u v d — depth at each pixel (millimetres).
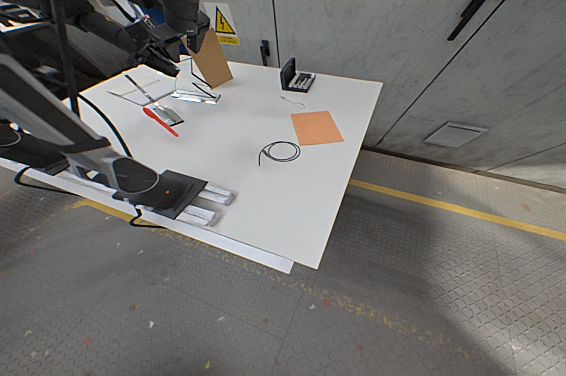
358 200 1194
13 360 765
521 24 541
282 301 874
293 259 343
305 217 393
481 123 886
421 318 828
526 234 1047
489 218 1108
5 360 765
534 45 574
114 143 541
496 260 968
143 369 743
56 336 809
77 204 1205
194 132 566
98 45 1922
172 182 356
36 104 164
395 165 1366
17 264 989
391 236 1051
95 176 250
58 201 1221
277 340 791
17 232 1096
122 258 1000
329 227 379
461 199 1188
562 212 1125
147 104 660
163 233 1080
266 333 805
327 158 494
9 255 1018
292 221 388
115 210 1175
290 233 372
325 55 819
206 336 802
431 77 762
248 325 822
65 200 1225
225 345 783
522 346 769
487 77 697
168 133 565
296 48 832
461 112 866
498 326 808
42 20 339
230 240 368
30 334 814
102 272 960
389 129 1148
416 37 651
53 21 348
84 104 668
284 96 682
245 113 621
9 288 922
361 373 728
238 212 402
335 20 682
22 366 753
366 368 736
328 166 477
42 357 769
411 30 637
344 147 518
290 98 673
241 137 549
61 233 1089
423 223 1095
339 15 663
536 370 727
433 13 579
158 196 329
